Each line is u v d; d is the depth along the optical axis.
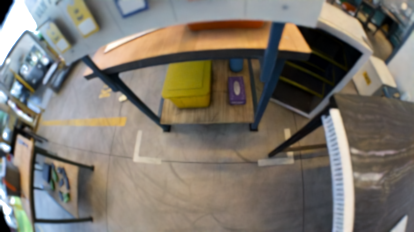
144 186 1.022
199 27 0.410
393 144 0.231
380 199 0.180
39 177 0.958
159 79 1.465
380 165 0.218
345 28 0.462
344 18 0.519
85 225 0.800
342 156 0.249
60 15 0.129
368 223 0.163
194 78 0.900
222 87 1.139
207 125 1.215
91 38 0.242
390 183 0.188
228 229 0.871
